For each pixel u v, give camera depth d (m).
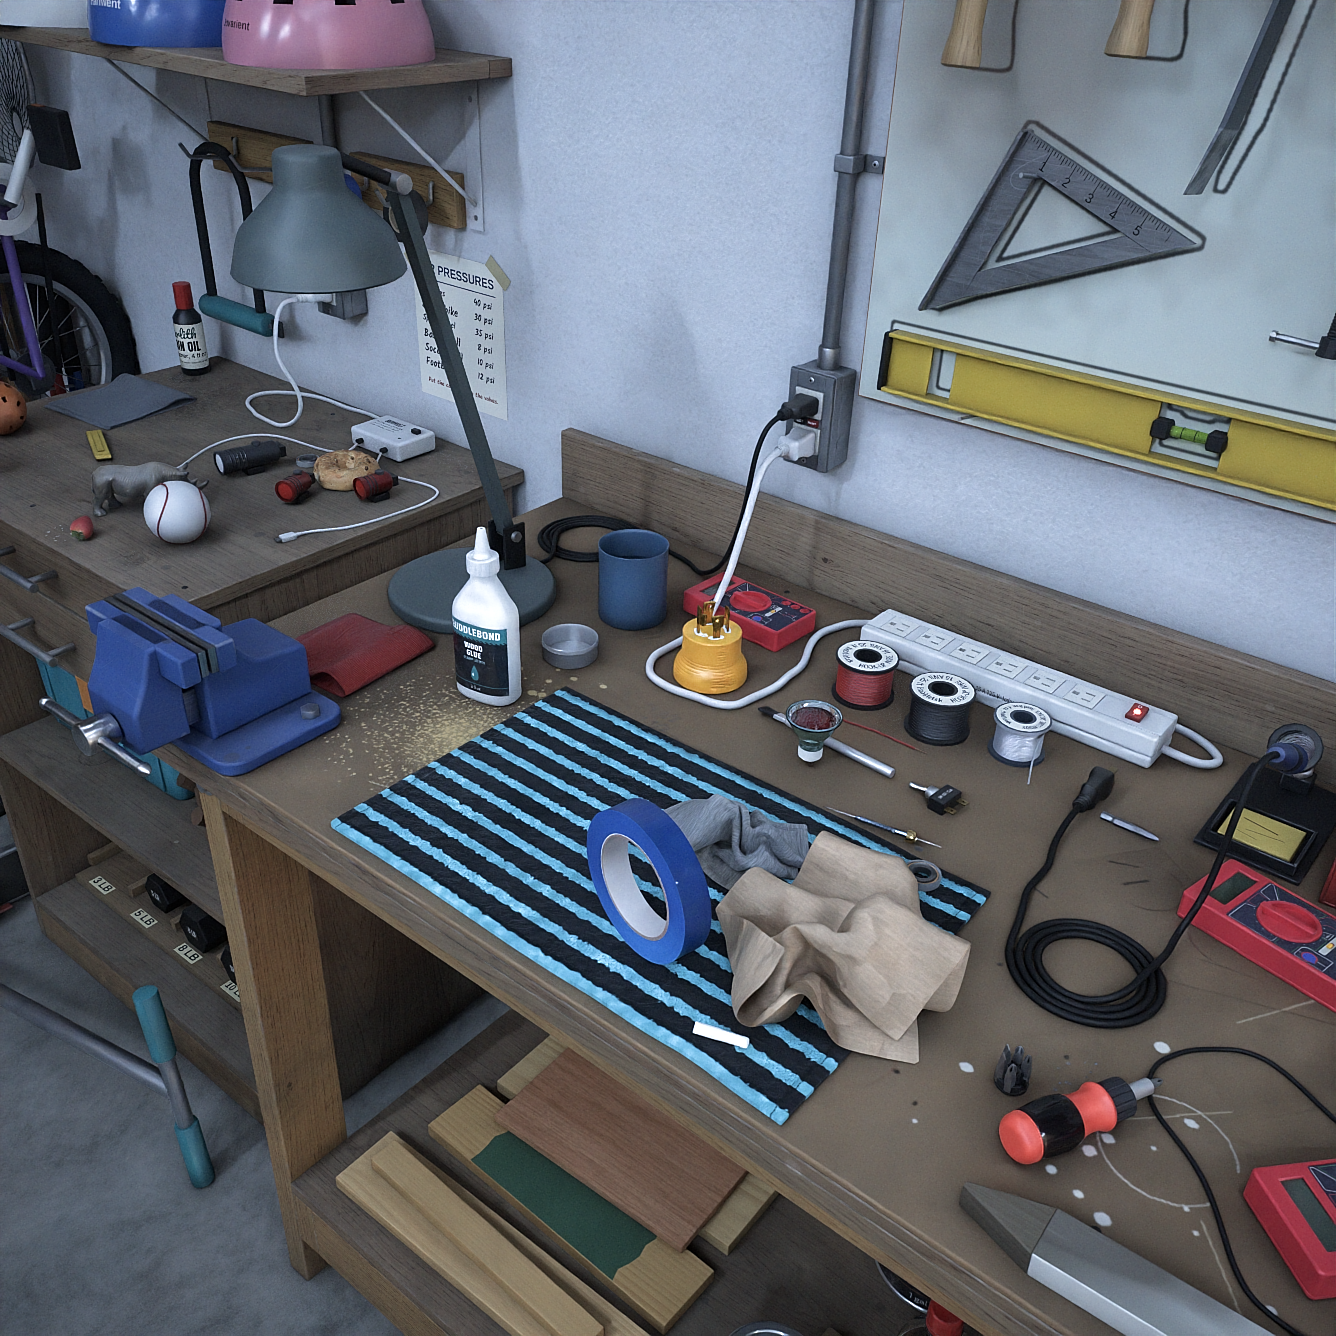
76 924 2.111
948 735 1.190
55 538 1.505
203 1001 1.975
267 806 1.093
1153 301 1.104
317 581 1.529
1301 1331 0.713
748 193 1.339
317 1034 1.518
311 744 1.162
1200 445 1.126
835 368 1.333
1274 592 1.154
